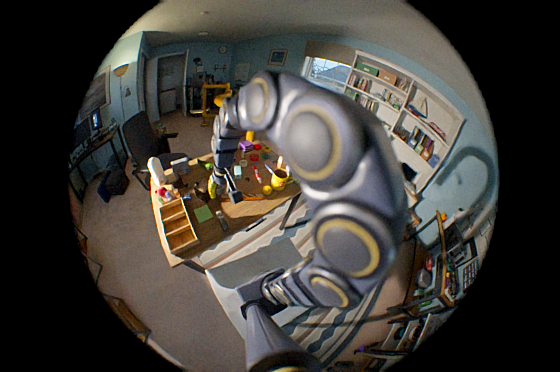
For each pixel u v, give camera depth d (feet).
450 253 1.479
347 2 1.024
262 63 8.191
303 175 0.226
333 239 0.188
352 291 0.188
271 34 6.103
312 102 0.166
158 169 1.729
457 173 2.382
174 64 8.455
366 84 4.111
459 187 2.343
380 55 3.238
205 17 2.344
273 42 6.578
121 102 2.279
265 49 7.330
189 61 7.593
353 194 0.170
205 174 2.443
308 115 0.170
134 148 2.134
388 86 3.535
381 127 0.188
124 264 1.486
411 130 3.875
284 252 1.989
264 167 3.018
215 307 2.177
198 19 2.314
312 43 4.971
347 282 0.203
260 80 0.242
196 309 1.903
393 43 2.064
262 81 0.238
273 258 1.876
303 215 5.277
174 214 1.639
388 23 1.084
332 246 0.192
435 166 3.018
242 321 1.029
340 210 0.179
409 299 2.040
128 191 3.387
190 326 1.377
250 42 7.819
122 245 1.875
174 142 6.736
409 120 3.775
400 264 4.003
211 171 2.543
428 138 3.132
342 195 0.185
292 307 1.329
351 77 4.327
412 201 3.802
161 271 2.237
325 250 0.210
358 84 4.641
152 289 1.627
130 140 1.914
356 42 3.589
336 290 0.214
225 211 2.006
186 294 2.122
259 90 0.245
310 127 0.171
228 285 1.390
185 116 9.536
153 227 3.086
